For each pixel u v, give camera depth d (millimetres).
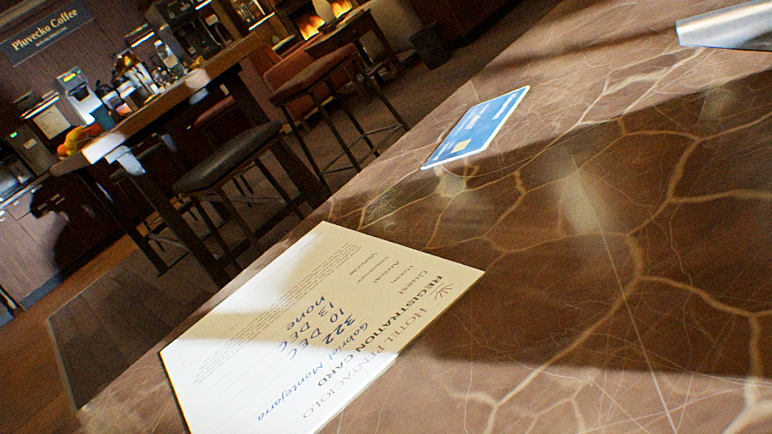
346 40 5160
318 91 5682
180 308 3537
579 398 199
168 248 5019
